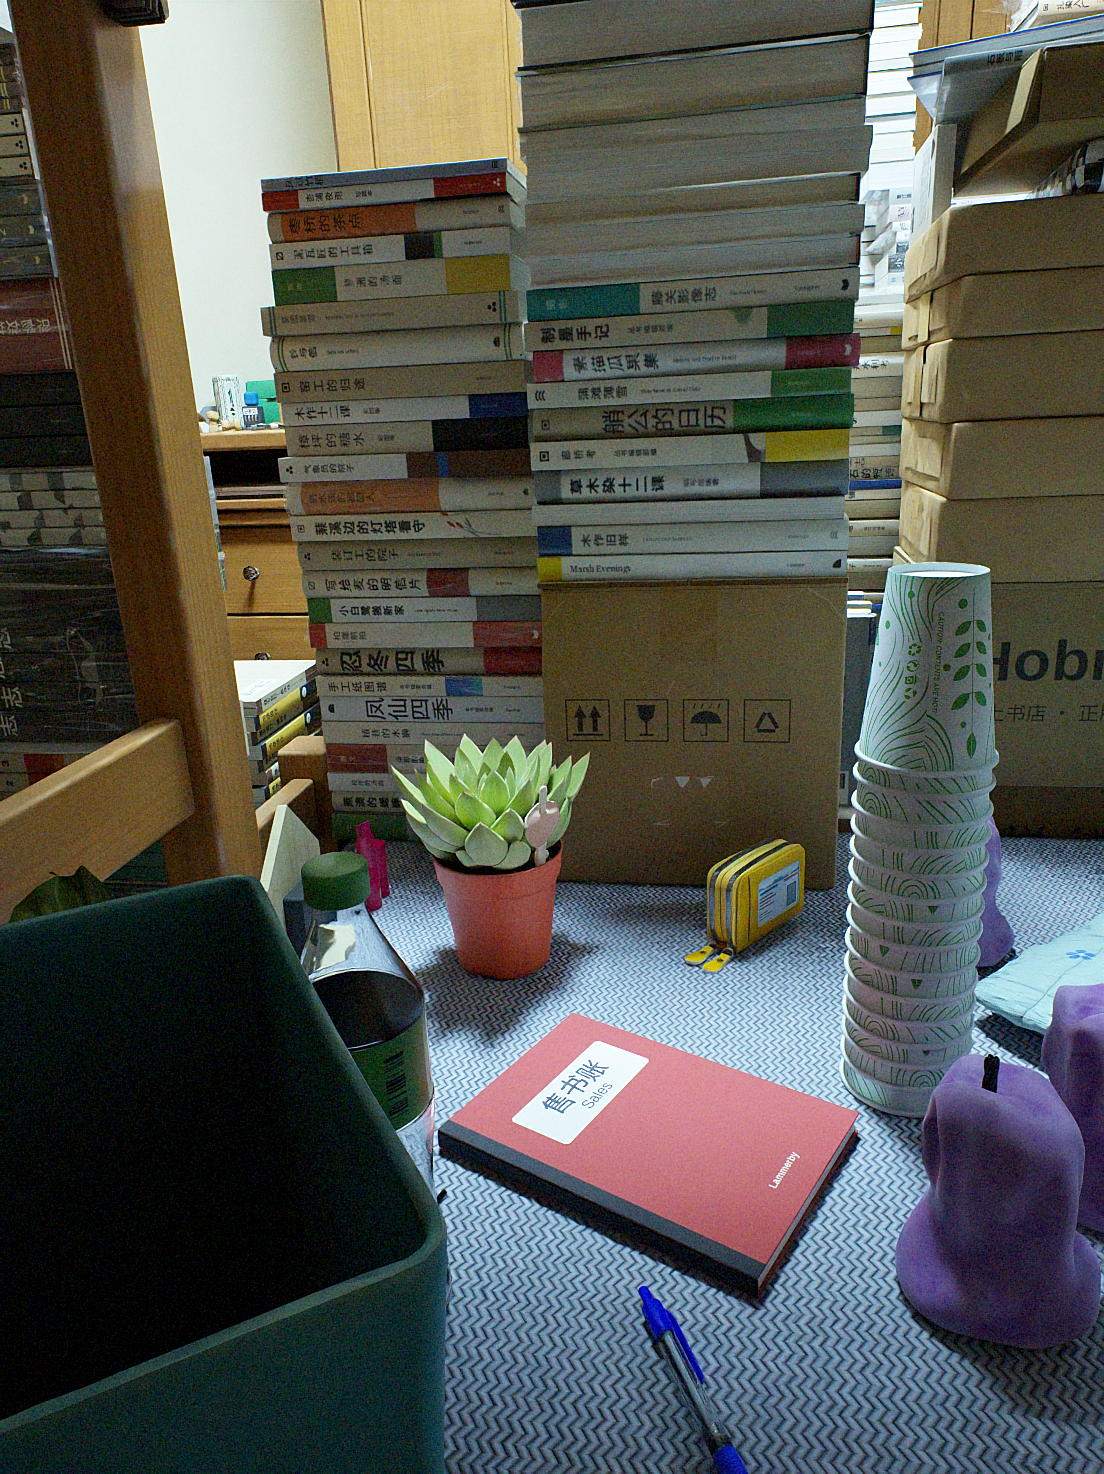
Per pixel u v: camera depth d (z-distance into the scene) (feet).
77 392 2.941
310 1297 0.613
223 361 8.292
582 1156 1.974
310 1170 1.034
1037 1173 1.533
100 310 2.488
